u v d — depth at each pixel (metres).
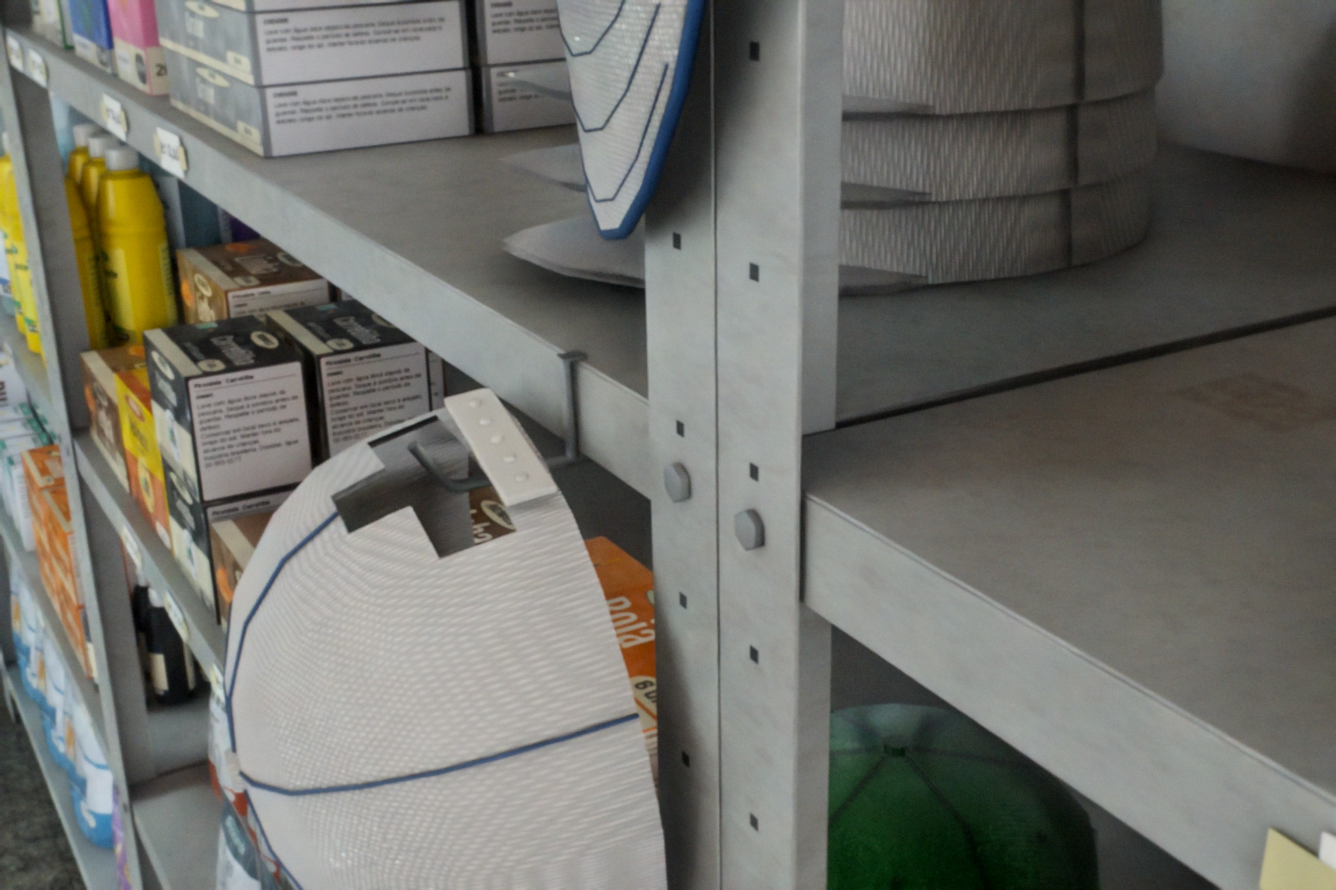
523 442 0.472
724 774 0.439
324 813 0.448
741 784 0.432
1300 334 0.487
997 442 0.409
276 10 0.762
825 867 0.471
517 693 0.436
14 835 2.420
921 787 0.687
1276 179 0.692
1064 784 0.910
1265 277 0.548
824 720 0.452
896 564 0.354
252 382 1.070
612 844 0.446
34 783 2.550
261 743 0.460
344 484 0.477
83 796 2.222
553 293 0.547
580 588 0.444
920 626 0.350
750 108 0.363
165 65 0.969
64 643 1.911
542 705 0.437
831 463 0.397
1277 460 0.394
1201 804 0.286
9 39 1.309
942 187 0.536
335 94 0.789
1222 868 0.284
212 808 1.582
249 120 0.792
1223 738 0.278
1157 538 0.353
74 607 1.806
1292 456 0.396
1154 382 0.449
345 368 1.099
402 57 0.799
